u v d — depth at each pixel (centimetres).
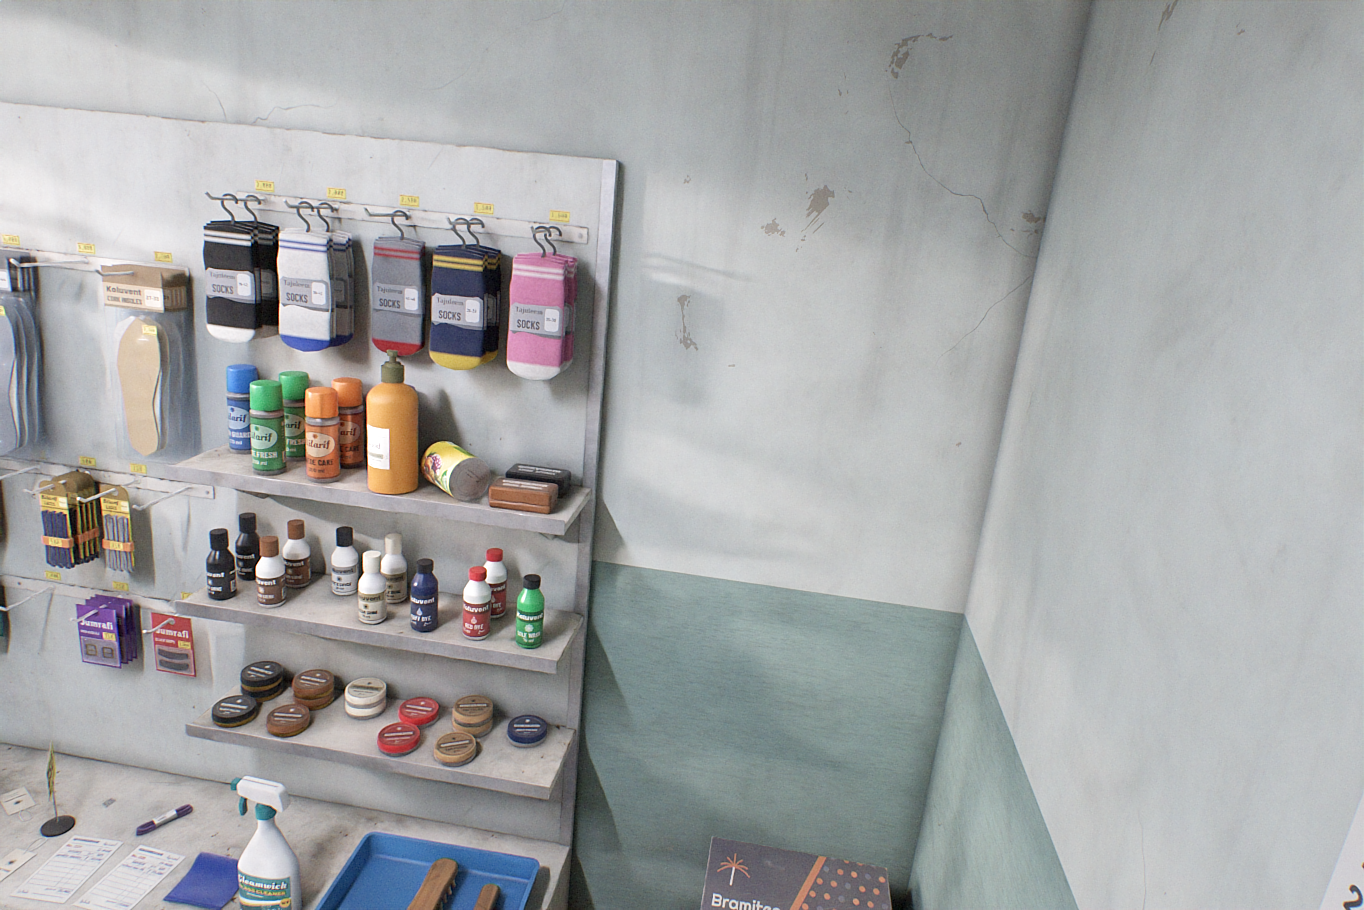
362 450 152.8
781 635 159.3
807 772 166.4
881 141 134.2
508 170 141.0
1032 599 116.8
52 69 149.0
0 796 174.4
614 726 169.5
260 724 160.3
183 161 148.0
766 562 155.8
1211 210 79.8
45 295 158.5
